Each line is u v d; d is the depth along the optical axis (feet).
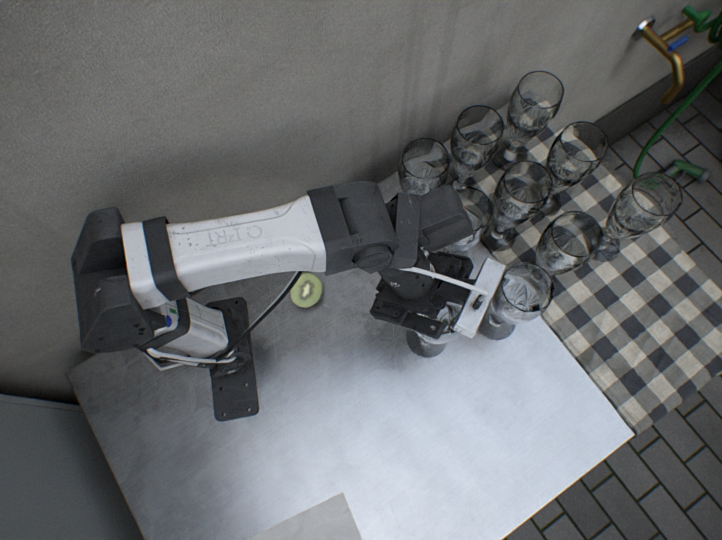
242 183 2.471
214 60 1.764
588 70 3.951
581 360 2.750
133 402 2.722
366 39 2.137
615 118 5.494
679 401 2.681
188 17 1.570
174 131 1.928
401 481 2.573
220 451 2.634
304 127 2.391
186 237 1.434
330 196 1.559
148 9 1.475
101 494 2.873
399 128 2.940
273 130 2.273
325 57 2.080
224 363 2.348
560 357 2.760
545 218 3.023
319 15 1.875
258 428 2.668
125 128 1.780
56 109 1.565
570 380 2.720
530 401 2.689
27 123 1.547
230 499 2.560
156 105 1.777
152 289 1.390
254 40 1.794
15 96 1.456
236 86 1.924
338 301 2.883
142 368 2.780
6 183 1.680
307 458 2.616
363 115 2.604
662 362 2.740
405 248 1.646
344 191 1.581
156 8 1.486
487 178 3.115
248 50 1.815
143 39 1.543
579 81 4.034
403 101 2.720
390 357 2.776
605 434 2.629
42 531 2.252
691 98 4.800
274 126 2.254
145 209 2.205
